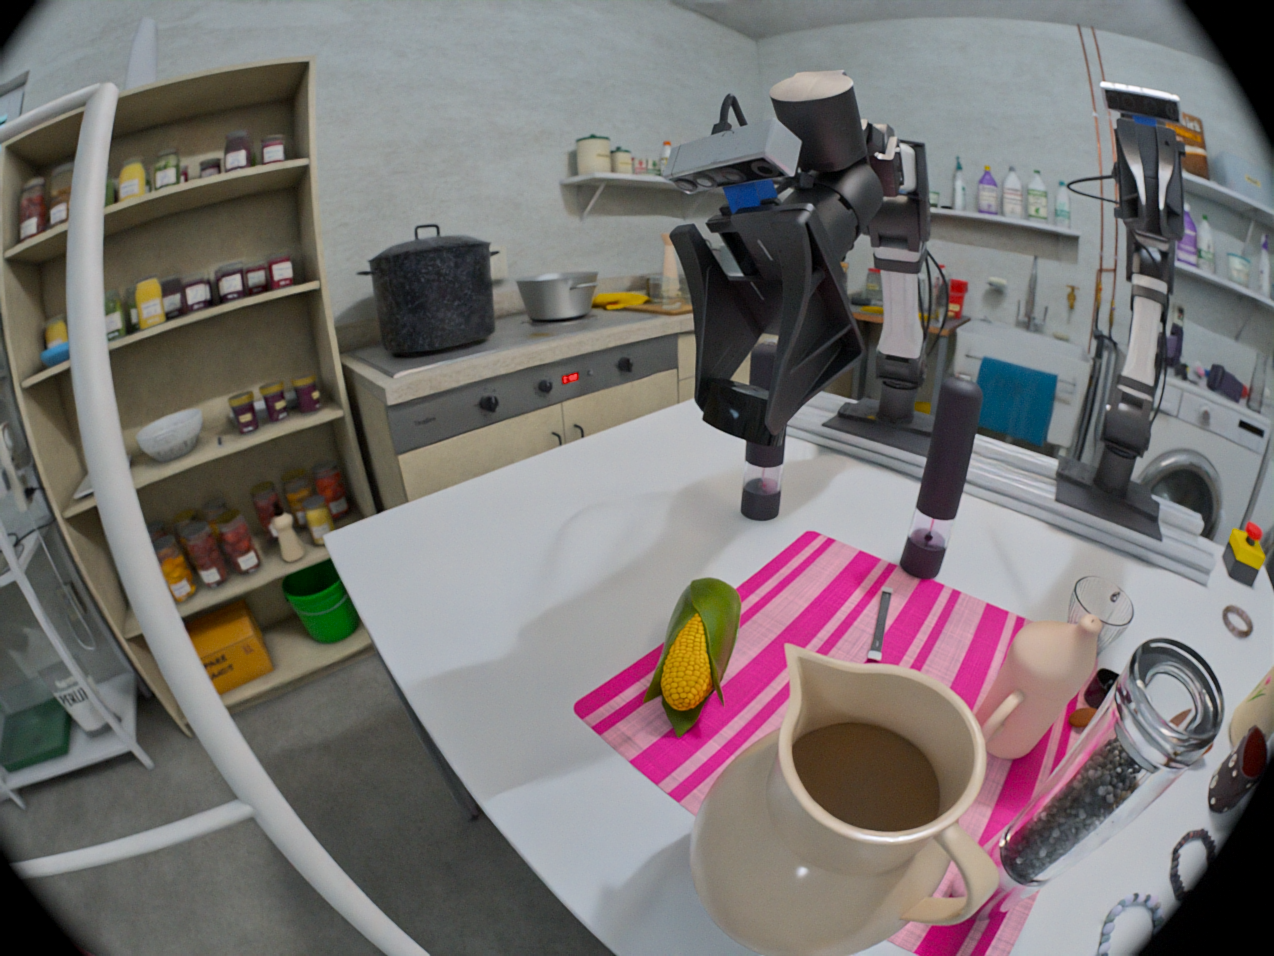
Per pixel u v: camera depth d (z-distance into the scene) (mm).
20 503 616
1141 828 129
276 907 603
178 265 981
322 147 1162
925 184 446
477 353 1171
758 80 2316
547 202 1749
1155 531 381
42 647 776
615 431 920
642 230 2093
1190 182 722
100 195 80
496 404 1154
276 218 1145
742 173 246
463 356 1153
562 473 772
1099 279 1367
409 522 654
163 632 90
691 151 266
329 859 108
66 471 765
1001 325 1800
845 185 285
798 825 141
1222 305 851
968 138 1638
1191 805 106
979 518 564
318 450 1442
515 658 427
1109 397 1418
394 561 569
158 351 1006
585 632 456
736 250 322
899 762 221
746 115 2329
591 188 1856
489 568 555
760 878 147
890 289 595
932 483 443
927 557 462
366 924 104
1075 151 1241
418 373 1056
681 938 192
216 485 1225
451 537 617
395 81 1222
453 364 1106
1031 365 1395
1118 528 432
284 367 1300
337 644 1375
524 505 686
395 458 1060
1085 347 1543
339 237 1302
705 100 2105
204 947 412
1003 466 665
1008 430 1478
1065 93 1137
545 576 539
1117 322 1371
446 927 665
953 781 143
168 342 1023
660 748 331
